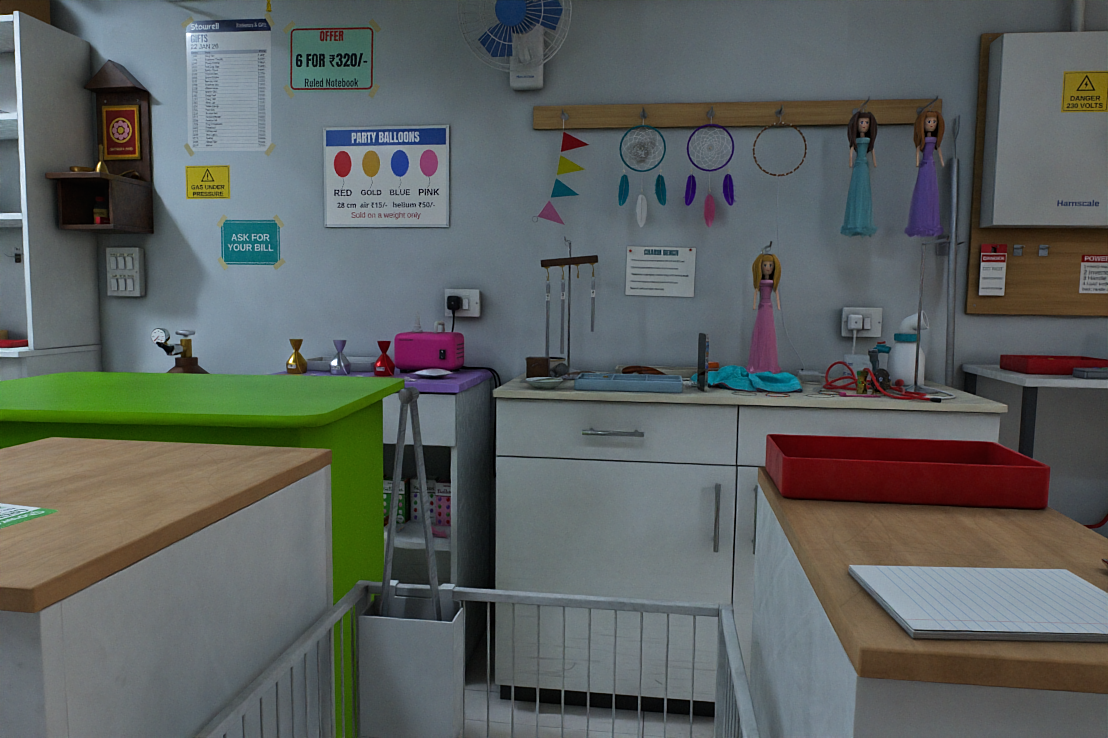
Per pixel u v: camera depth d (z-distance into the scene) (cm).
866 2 227.1
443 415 210.1
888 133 229.6
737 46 233.2
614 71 238.8
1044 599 47.8
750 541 191.7
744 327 240.5
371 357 253.7
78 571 53.0
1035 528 64.7
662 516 194.1
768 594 76.7
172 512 66.3
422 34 245.9
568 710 205.7
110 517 64.5
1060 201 214.6
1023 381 192.3
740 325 240.6
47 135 244.8
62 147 251.1
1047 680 41.1
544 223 246.0
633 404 192.5
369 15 247.6
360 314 257.2
